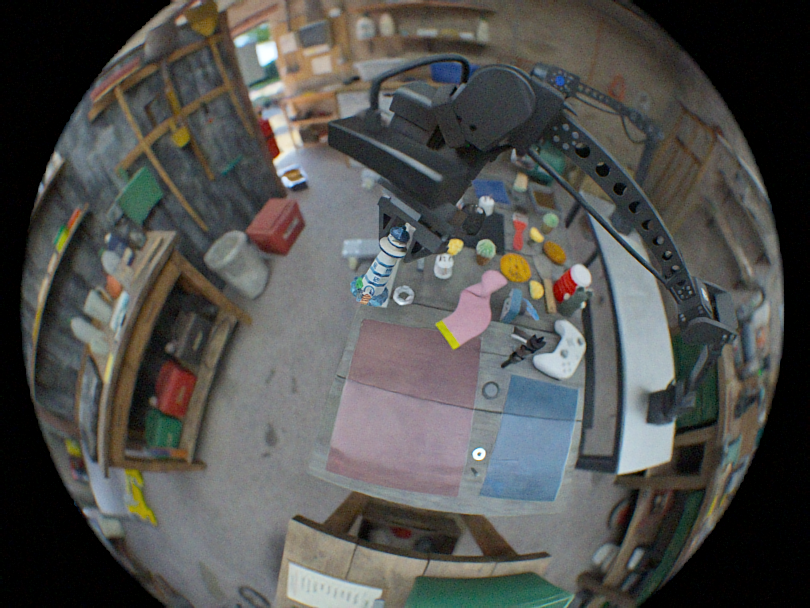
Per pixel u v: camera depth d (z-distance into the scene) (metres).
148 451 0.627
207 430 1.075
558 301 0.566
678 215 0.981
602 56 0.649
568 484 0.353
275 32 1.024
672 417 0.294
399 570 0.275
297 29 1.050
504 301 0.566
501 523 0.839
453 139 0.178
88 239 0.351
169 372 0.897
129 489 0.538
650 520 0.385
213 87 0.733
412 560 0.289
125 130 0.315
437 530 0.634
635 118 0.277
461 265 0.626
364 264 1.601
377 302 0.330
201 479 0.902
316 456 0.421
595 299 1.424
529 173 1.930
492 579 0.233
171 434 0.822
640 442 0.357
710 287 0.133
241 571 0.575
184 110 0.635
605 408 1.067
